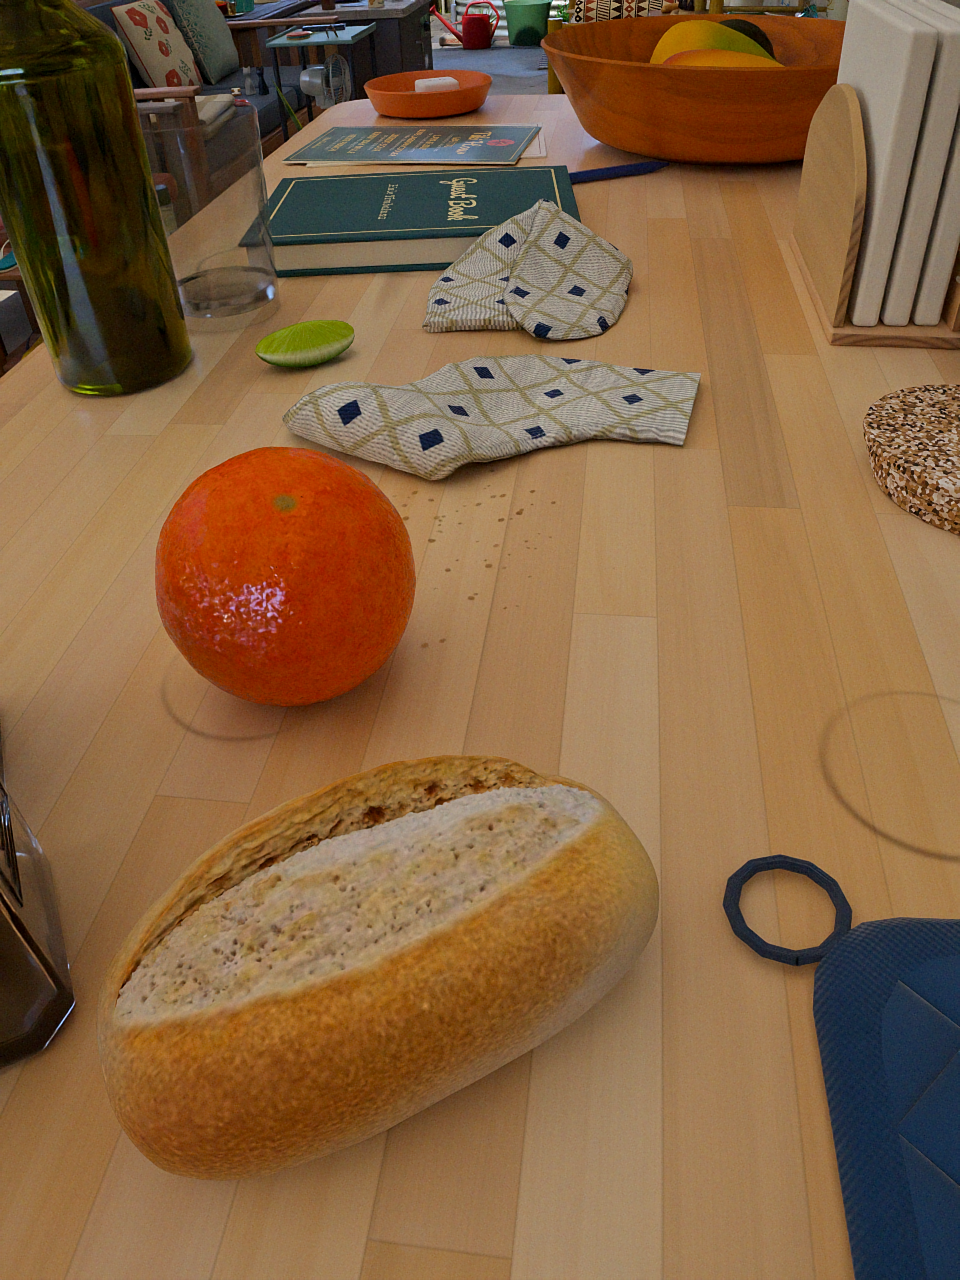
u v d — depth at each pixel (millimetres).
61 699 300
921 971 207
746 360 473
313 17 4473
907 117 414
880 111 437
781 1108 194
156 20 3756
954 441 365
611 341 497
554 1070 203
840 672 295
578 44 857
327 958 176
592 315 508
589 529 362
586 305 516
